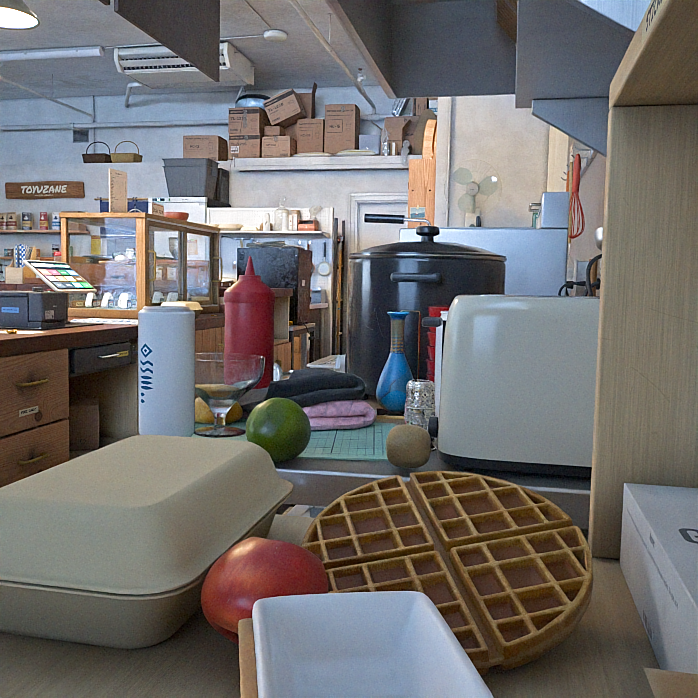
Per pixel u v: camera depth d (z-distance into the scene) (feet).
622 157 1.728
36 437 7.594
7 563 1.293
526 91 4.204
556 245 5.712
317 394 3.239
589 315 2.485
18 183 31.427
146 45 25.590
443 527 1.565
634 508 1.589
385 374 3.650
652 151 1.713
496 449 2.572
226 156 31.003
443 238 5.892
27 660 1.275
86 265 15.848
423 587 1.402
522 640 1.242
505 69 11.372
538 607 1.337
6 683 1.201
